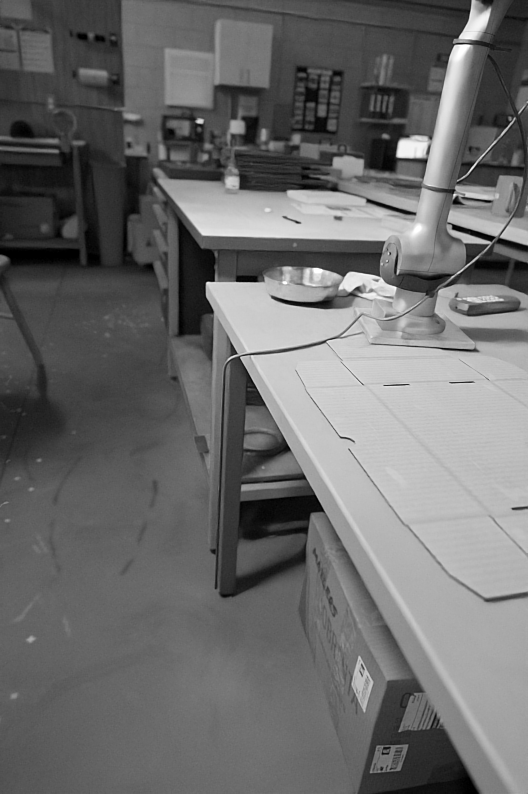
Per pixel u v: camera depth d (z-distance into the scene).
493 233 1.323
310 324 0.897
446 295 1.123
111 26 4.257
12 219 4.257
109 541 1.558
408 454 0.536
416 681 0.888
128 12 5.982
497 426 0.604
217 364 1.285
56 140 4.172
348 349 0.794
